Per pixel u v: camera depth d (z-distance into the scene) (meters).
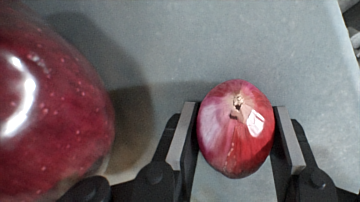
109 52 0.105
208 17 0.096
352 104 0.109
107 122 0.081
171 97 0.113
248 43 0.099
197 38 0.100
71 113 0.062
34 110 0.053
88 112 0.069
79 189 0.059
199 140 0.089
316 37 0.097
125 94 0.114
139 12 0.096
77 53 0.071
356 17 0.937
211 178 0.135
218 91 0.086
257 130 0.080
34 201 0.060
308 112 0.112
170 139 0.087
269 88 0.108
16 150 0.051
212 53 0.102
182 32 0.099
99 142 0.076
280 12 0.093
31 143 0.053
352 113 0.111
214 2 0.093
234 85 0.086
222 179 0.134
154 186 0.063
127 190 0.068
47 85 0.056
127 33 0.101
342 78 0.104
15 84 0.050
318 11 0.092
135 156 0.131
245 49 0.101
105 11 0.097
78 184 0.062
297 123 0.101
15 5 0.061
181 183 0.078
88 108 0.069
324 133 0.117
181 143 0.080
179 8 0.095
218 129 0.079
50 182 0.061
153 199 0.060
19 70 0.051
